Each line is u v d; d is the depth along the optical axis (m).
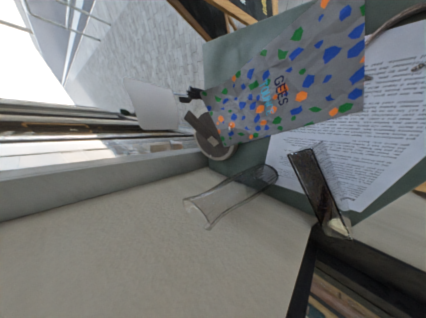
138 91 0.873
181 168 0.394
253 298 0.138
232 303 0.132
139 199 0.270
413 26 0.109
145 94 0.912
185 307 0.126
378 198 0.183
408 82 0.124
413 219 0.303
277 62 0.181
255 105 0.232
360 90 0.143
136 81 0.858
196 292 0.138
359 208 0.205
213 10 0.668
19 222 0.193
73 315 0.114
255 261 0.174
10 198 0.184
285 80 0.185
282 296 0.142
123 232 0.195
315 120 0.184
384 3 0.113
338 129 0.174
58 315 0.113
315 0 0.136
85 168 0.229
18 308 0.115
